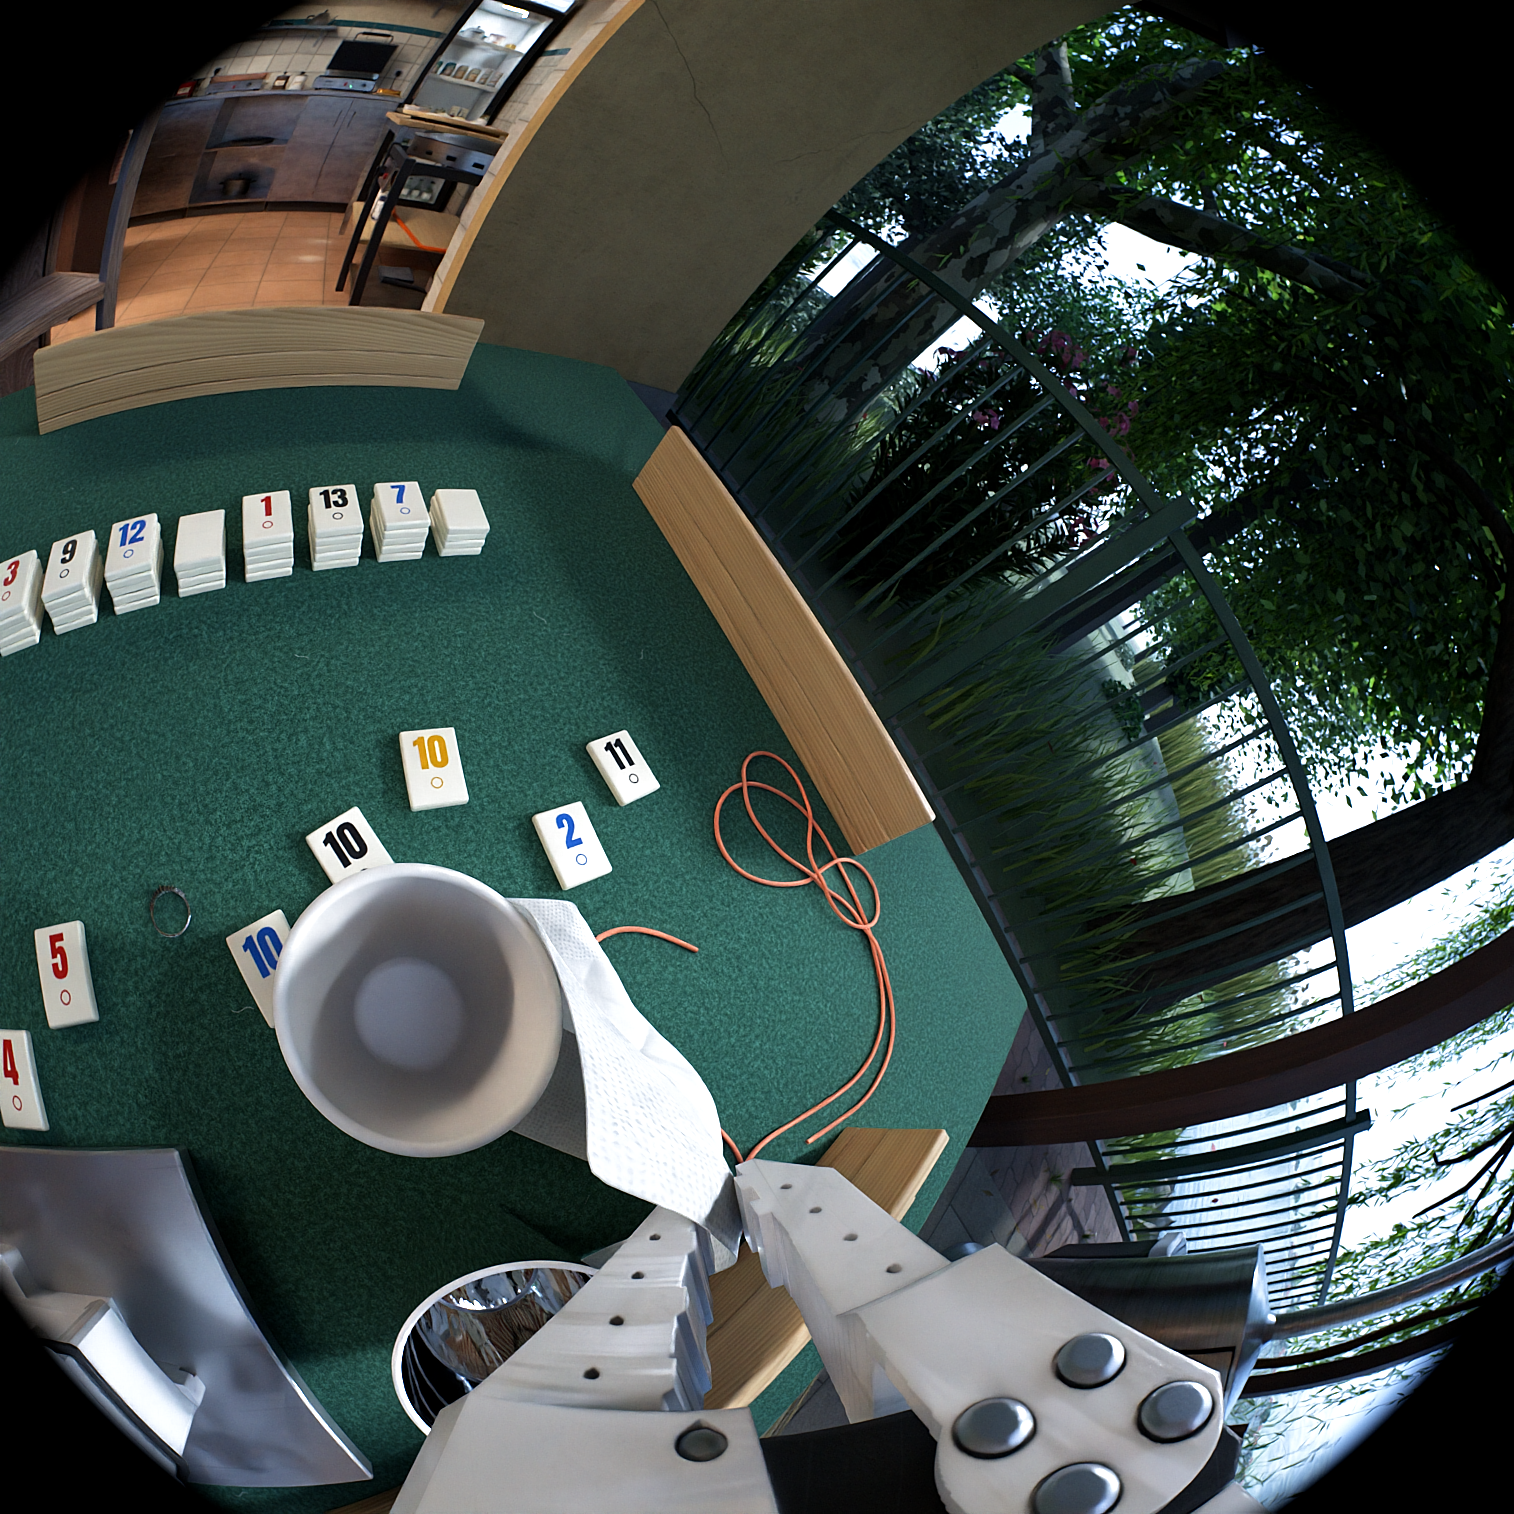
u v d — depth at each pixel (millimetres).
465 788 223
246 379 191
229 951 133
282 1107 121
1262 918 908
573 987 102
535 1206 162
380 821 196
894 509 1819
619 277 879
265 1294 73
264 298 814
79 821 97
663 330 1108
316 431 235
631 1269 52
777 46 313
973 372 1533
